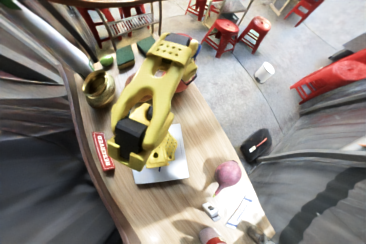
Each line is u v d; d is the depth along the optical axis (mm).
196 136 404
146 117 280
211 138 408
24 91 285
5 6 222
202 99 435
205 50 1584
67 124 795
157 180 345
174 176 354
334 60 2083
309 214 447
